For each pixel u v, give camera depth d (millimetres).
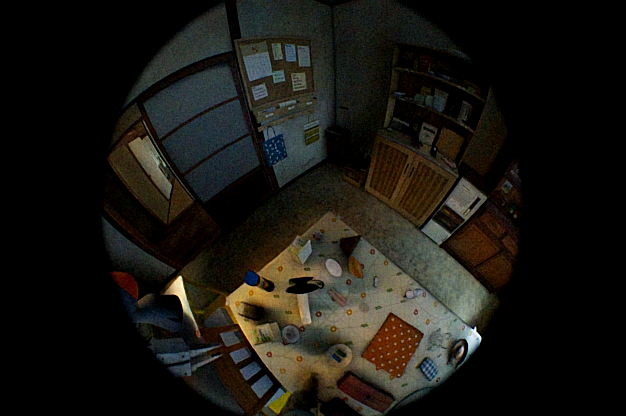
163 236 1547
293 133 1563
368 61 980
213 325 684
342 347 354
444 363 172
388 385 206
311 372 298
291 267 598
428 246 1195
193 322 404
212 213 1329
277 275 576
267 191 1810
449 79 447
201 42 374
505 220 397
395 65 730
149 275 802
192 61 434
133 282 213
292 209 1719
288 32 716
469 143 573
